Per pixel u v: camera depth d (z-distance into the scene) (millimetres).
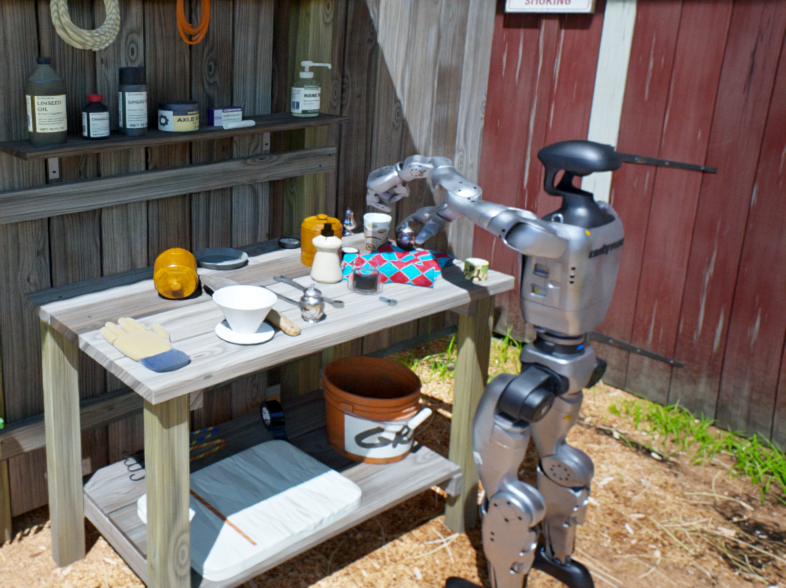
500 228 1552
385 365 2148
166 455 1426
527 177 2927
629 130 2604
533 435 1859
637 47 2546
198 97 2055
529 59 2870
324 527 1763
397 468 1982
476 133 3027
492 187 3074
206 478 1896
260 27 2121
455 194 1661
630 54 2567
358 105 2642
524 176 2936
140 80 1802
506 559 1696
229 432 2144
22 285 1884
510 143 2982
